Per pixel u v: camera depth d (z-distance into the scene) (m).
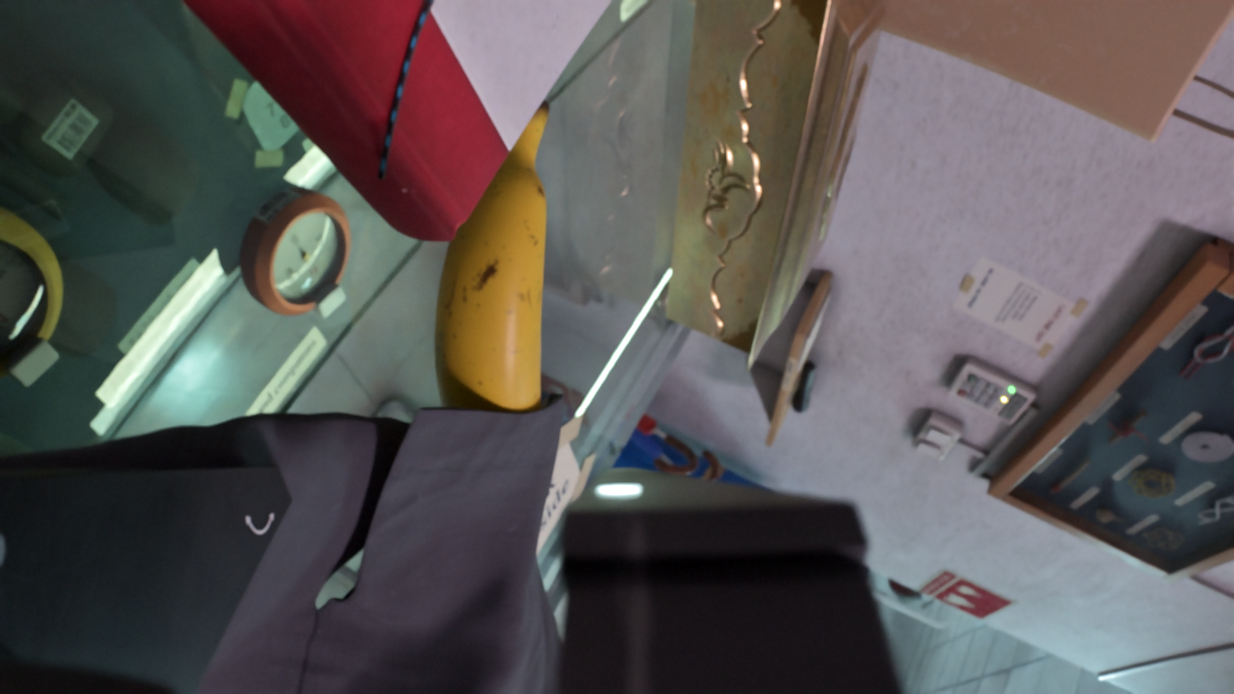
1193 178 0.704
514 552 0.247
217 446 0.135
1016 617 2.016
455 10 0.128
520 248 0.192
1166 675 1.752
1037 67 0.347
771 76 0.289
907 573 2.200
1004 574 1.833
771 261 0.363
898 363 1.381
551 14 0.159
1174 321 0.813
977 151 0.892
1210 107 0.630
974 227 1.003
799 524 0.052
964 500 1.646
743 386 1.807
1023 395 1.192
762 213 0.344
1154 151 0.714
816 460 1.914
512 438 0.217
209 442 0.133
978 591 2.012
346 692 0.215
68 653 0.075
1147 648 1.690
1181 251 0.789
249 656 0.183
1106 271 0.901
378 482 0.198
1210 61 0.595
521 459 0.230
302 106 0.114
